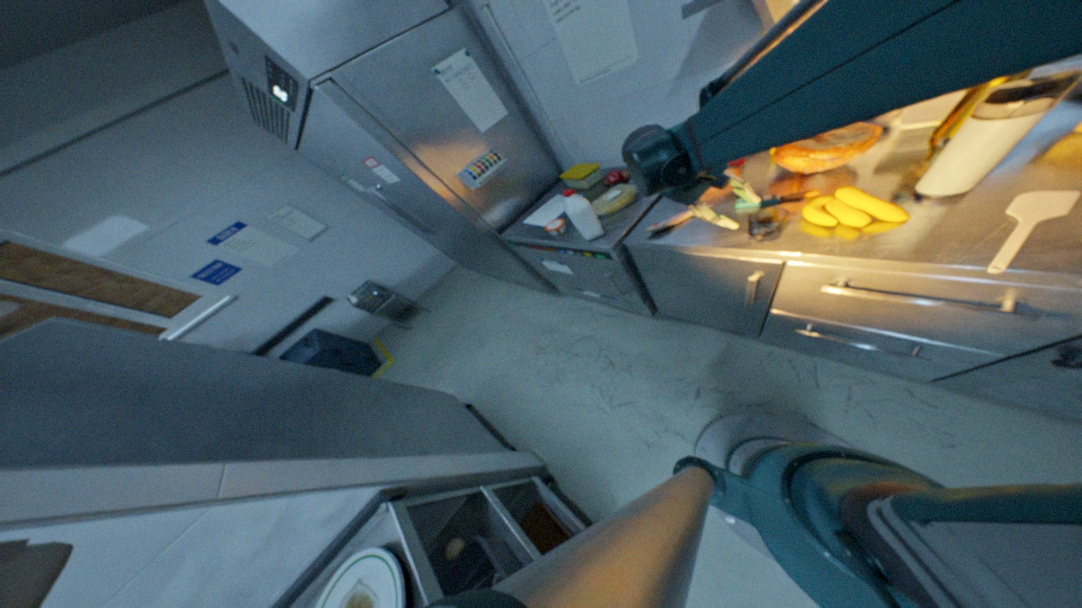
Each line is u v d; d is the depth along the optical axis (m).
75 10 1.319
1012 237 0.472
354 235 2.541
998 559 0.135
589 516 1.111
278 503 0.530
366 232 2.597
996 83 0.492
